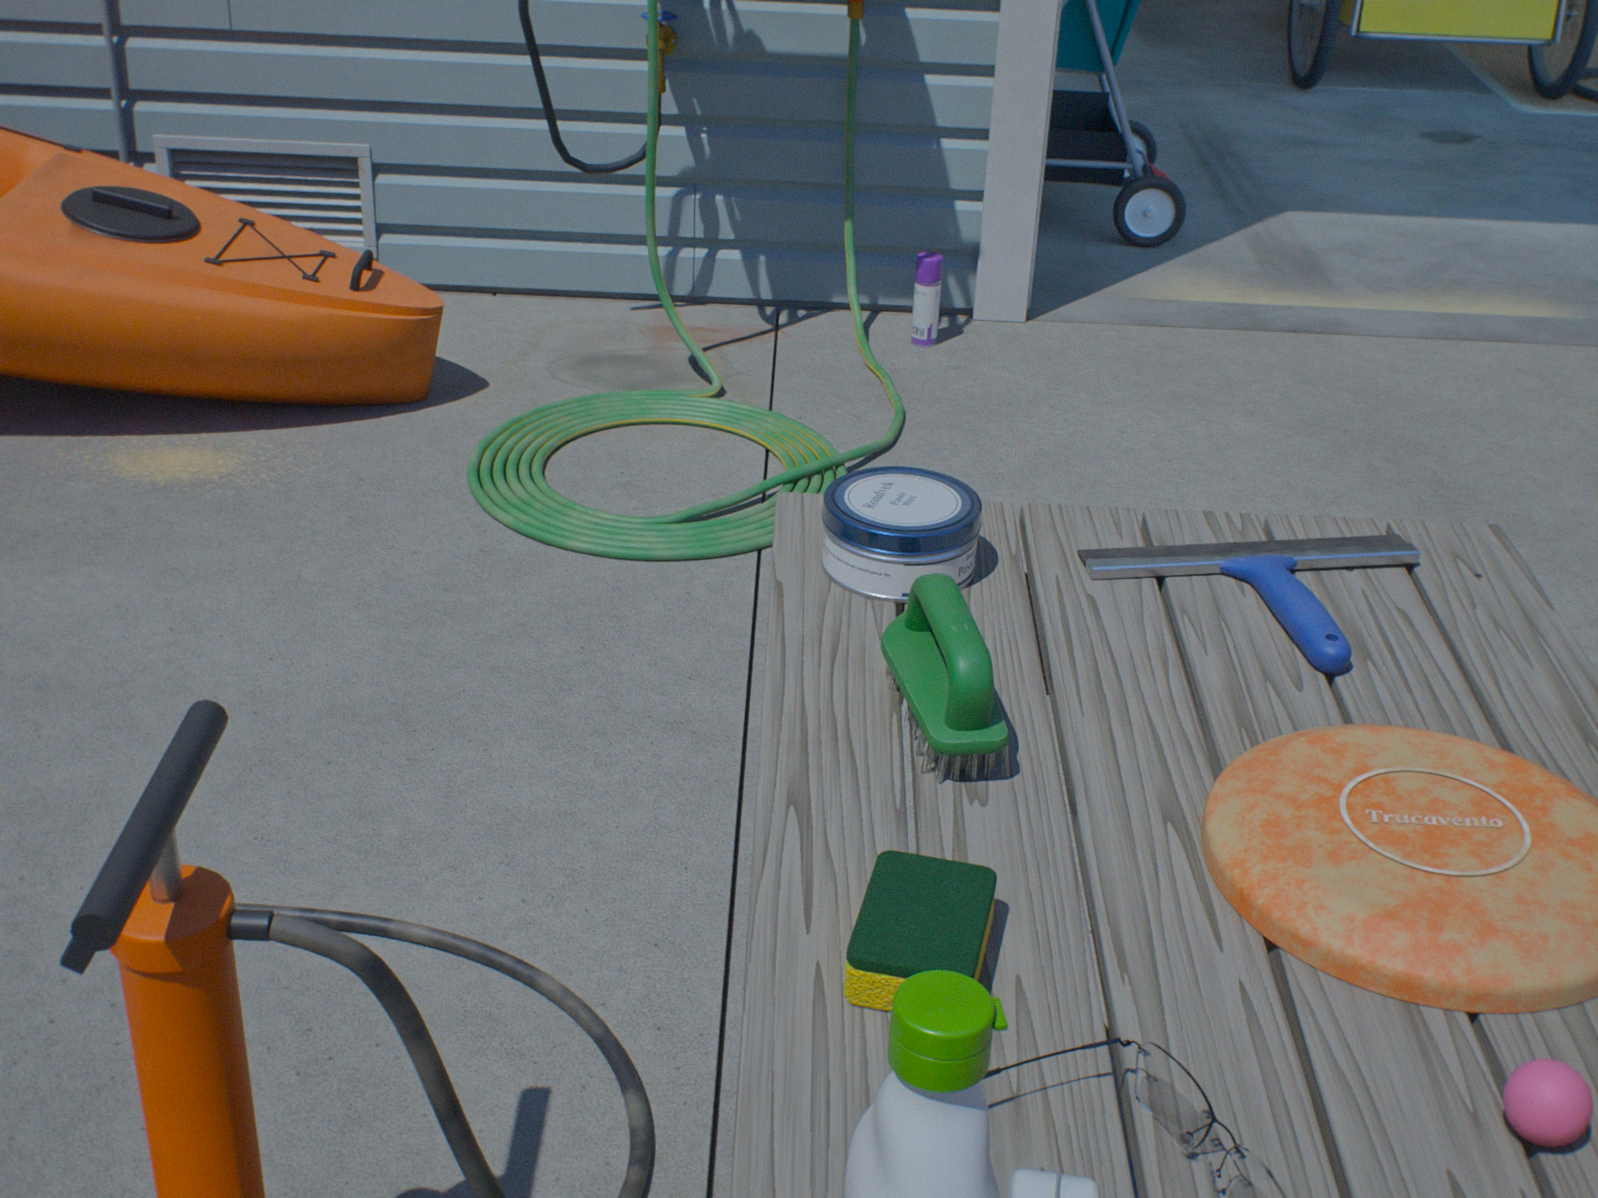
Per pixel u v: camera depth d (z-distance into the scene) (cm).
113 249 332.3
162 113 393.8
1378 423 371.3
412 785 253.3
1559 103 591.6
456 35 385.2
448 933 224.0
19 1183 191.2
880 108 390.9
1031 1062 95.6
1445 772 114.0
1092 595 137.8
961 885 102.5
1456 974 99.7
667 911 232.7
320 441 344.2
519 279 409.6
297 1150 196.6
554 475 336.1
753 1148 89.7
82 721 263.1
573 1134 200.1
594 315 403.6
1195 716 124.3
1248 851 107.5
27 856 236.8
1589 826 109.9
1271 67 619.0
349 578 301.1
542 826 246.6
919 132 394.8
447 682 275.7
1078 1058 96.0
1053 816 113.9
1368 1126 92.7
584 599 298.4
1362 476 349.9
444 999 217.4
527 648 284.9
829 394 372.4
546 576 304.3
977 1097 64.8
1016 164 393.9
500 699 272.4
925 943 98.2
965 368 386.8
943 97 389.6
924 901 101.2
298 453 339.5
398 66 388.4
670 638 289.1
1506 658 132.5
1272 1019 99.1
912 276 407.9
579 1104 203.9
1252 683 128.2
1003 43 382.2
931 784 116.3
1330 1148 92.9
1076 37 439.4
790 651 129.3
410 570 304.1
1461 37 570.0
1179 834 112.9
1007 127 390.2
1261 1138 91.7
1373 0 567.2
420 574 303.1
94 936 130.4
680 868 240.2
